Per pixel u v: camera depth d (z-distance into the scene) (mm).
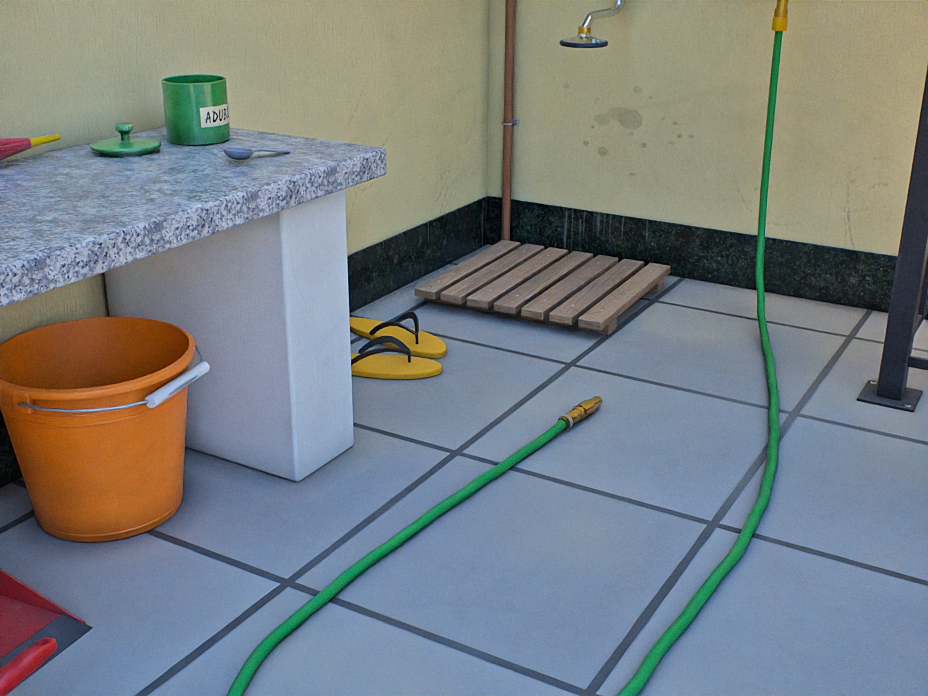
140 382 1344
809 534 1457
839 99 2164
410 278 2402
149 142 1512
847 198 2217
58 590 1332
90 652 1222
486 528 1468
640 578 1361
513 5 2431
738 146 2295
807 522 1485
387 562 1391
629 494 1553
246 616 1285
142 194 1298
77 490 1387
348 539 1441
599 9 2354
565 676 1188
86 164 1444
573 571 1374
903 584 1351
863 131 2160
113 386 1328
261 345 1524
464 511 1508
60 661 1208
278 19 1882
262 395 1555
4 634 1245
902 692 1166
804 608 1304
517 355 2027
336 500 1534
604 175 2471
